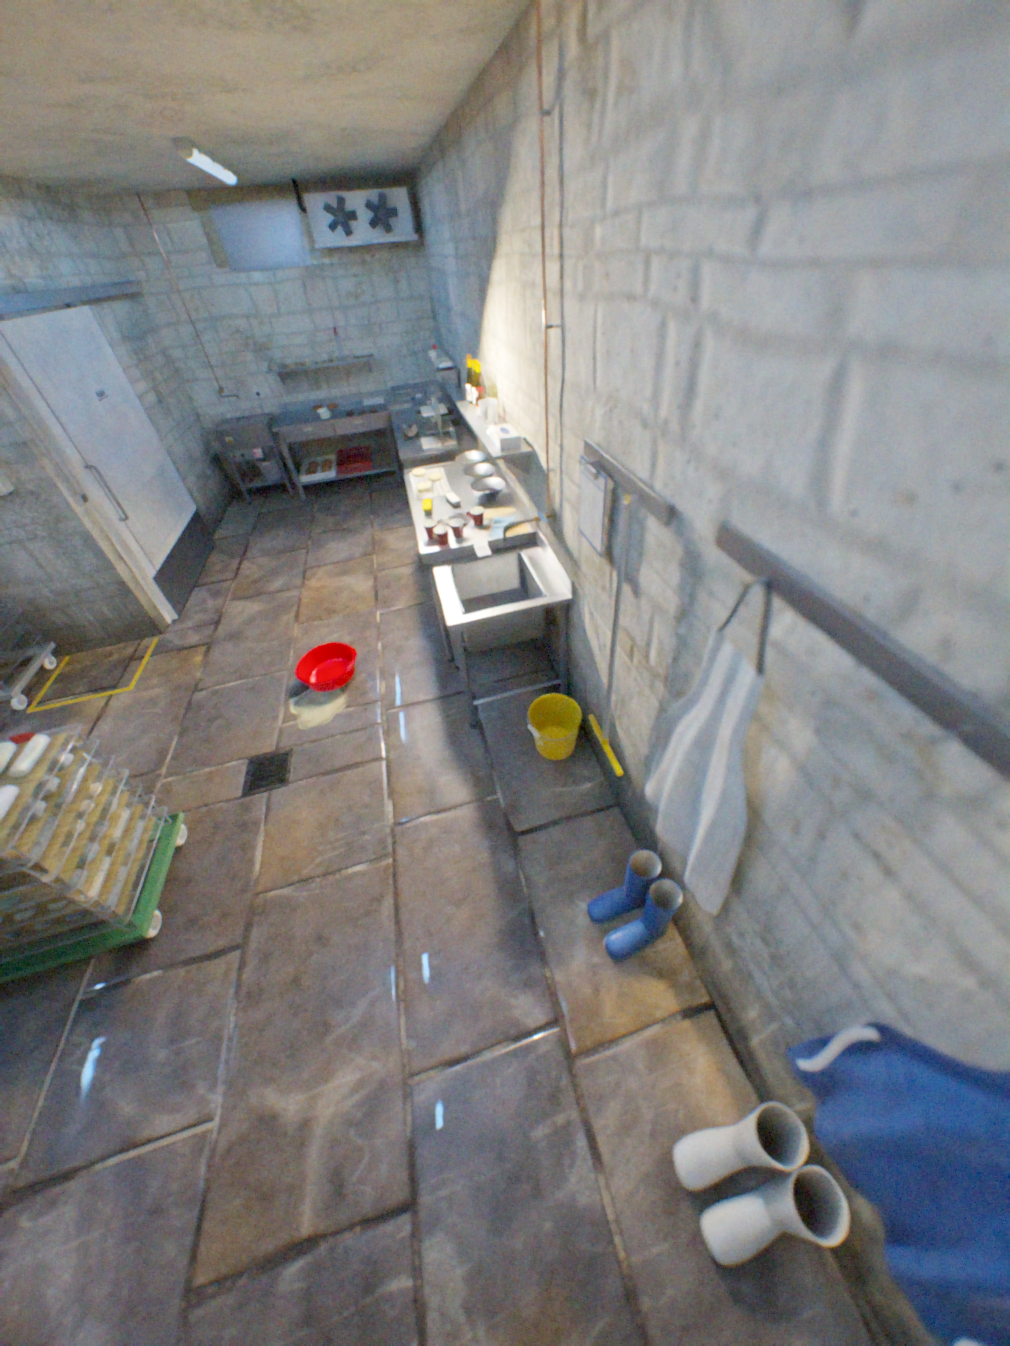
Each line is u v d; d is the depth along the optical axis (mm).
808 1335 1187
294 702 3015
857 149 640
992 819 655
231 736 2835
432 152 3385
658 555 1421
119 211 4238
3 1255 1376
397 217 4442
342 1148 1493
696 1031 1649
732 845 1210
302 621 3685
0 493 2792
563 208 1541
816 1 648
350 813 2388
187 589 4061
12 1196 1469
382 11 1427
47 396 2897
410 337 5412
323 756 2673
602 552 1846
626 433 1450
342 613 3731
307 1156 1485
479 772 2519
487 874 2109
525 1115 1520
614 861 2113
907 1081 830
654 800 1747
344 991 1811
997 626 601
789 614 948
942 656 675
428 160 3595
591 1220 1349
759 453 929
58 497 2964
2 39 1385
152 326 4662
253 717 2941
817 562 853
